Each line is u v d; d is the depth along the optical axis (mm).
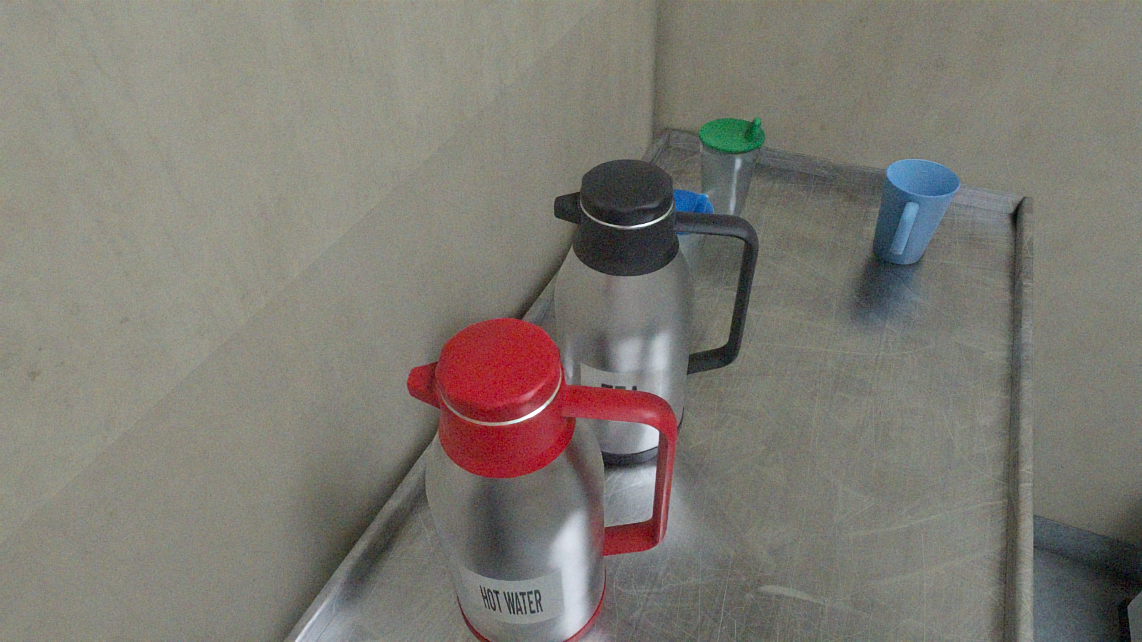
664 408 385
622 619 519
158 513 438
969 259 804
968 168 1043
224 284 439
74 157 336
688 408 660
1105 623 1368
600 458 429
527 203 820
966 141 1019
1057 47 901
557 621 469
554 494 389
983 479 595
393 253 598
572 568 434
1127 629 1331
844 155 1107
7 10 295
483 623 478
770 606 522
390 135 553
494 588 429
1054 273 1092
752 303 761
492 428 353
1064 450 1298
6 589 360
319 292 524
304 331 520
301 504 571
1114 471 1283
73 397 367
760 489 594
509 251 809
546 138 821
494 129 703
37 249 331
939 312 743
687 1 1052
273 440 519
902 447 621
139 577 438
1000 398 657
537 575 419
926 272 790
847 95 1046
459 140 648
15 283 326
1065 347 1165
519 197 796
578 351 540
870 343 713
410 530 576
